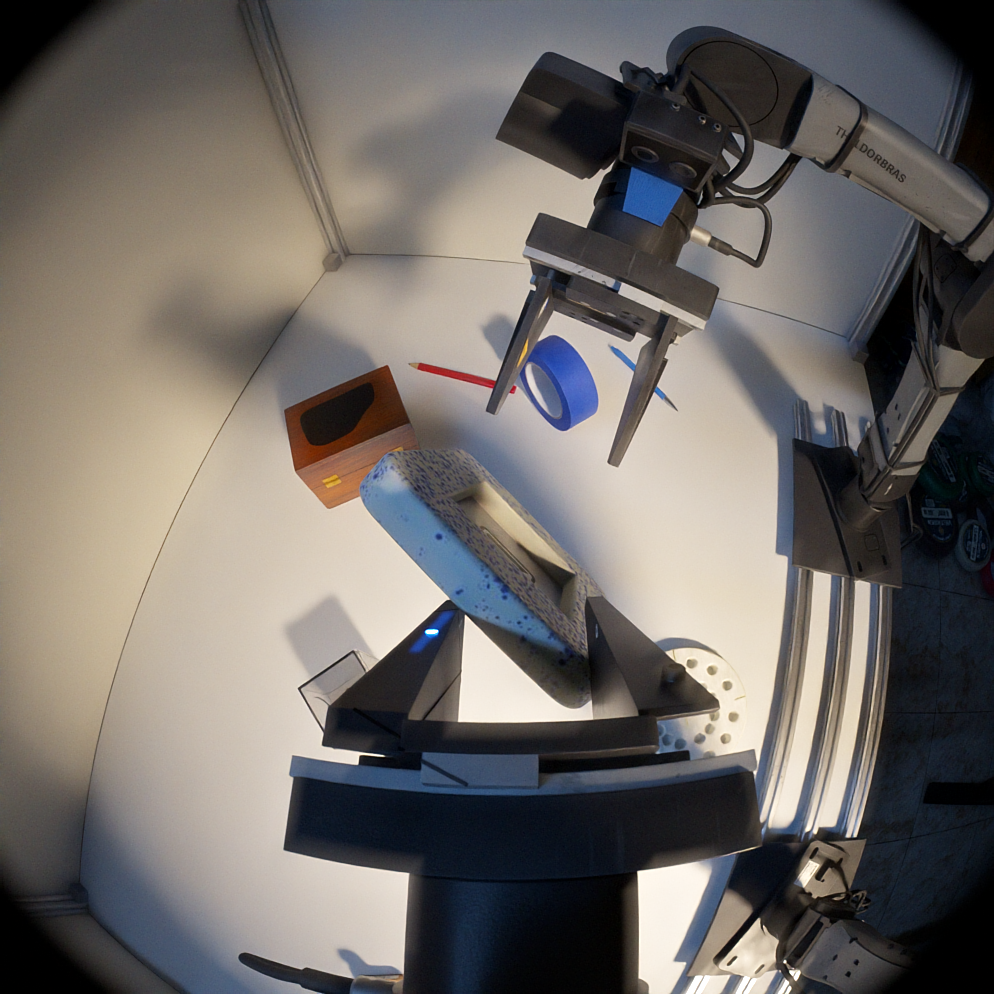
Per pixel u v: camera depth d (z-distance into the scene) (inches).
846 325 26.48
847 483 20.95
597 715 5.93
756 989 10.55
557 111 7.81
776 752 16.35
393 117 23.45
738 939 11.83
